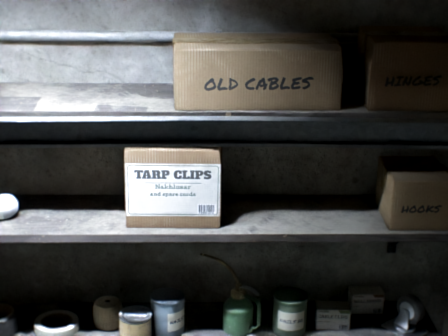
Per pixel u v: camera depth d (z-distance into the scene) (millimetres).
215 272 2296
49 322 2201
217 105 1883
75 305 2291
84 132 1536
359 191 2234
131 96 1985
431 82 1888
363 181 2224
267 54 1851
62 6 2031
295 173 2208
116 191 2201
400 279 2331
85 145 1520
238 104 1885
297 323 2144
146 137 1545
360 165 2208
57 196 2180
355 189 2231
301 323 2152
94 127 1534
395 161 2100
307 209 2132
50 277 2278
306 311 2165
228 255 2280
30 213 2075
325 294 2336
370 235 2004
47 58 2072
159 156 1943
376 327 2214
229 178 2204
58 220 2039
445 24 2090
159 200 1978
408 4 2068
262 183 2213
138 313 2123
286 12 2061
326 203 2171
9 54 2065
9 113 1860
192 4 2044
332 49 1874
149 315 2111
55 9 2032
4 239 1963
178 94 1870
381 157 2126
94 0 2029
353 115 1899
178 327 2141
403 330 2183
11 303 2200
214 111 1883
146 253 2267
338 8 2064
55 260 2261
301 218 2079
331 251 2291
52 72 2085
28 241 1968
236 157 2185
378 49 1864
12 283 2279
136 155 1941
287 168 2202
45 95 1978
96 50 2071
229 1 2045
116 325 2169
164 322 2122
